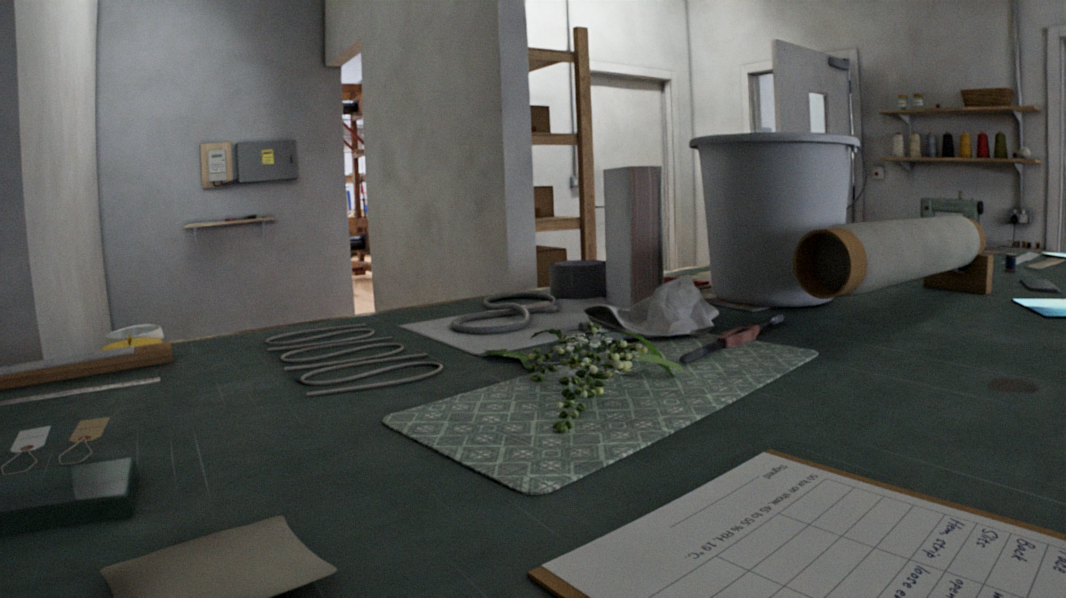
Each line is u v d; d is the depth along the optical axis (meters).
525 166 2.636
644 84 5.237
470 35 2.683
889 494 0.357
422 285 3.460
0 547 0.305
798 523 0.339
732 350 0.737
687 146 5.470
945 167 3.596
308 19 4.537
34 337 1.664
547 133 2.917
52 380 0.680
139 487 0.407
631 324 0.858
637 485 0.415
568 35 4.621
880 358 0.668
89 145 3.396
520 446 0.487
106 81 3.750
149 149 4.022
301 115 4.636
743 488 0.391
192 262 4.321
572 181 4.785
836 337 0.776
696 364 0.687
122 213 3.973
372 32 3.713
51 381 0.679
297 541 0.320
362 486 0.426
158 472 0.436
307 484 0.428
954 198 3.576
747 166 0.938
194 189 4.259
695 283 1.183
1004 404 0.485
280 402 0.612
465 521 0.376
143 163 4.012
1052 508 0.307
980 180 3.394
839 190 0.937
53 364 0.684
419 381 0.675
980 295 1.007
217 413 0.577
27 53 1.643
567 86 4.691
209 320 4.443
